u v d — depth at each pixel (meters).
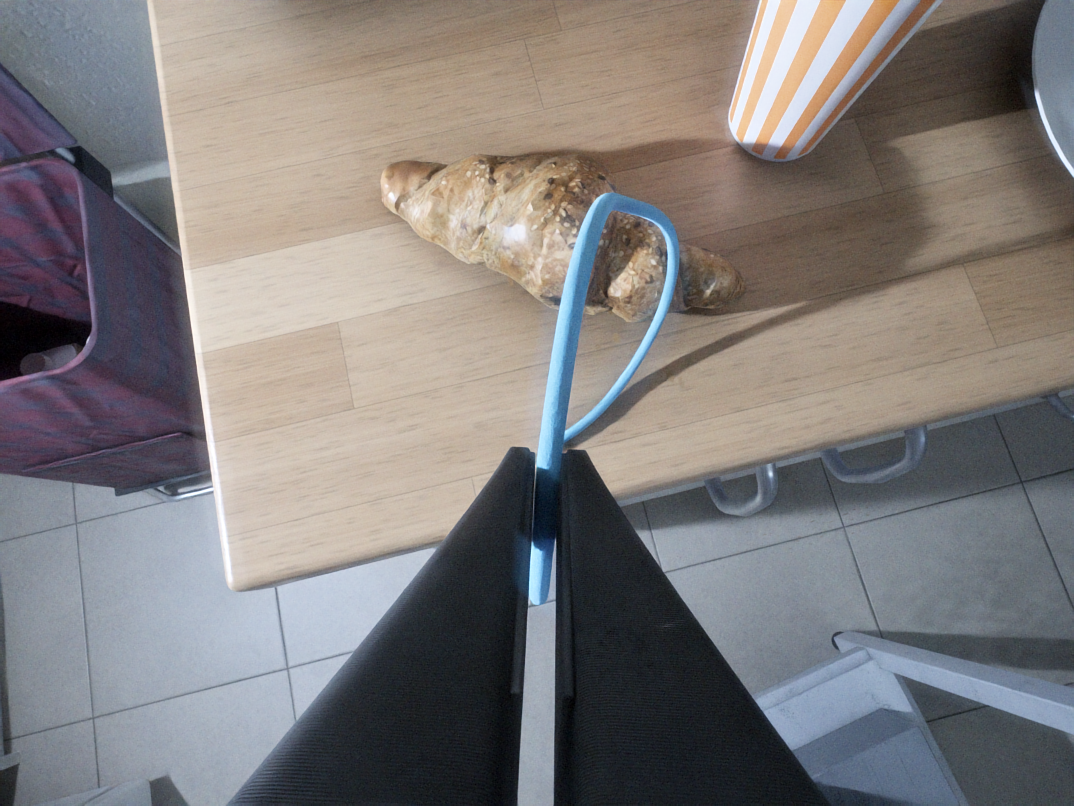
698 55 0.334
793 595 1.145
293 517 0.286
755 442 0.290
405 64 0.335
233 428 0.295
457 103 0.330
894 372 0.296
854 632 1.087
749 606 1.142
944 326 0.300
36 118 0.597
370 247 0.313
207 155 0.325
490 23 0.340
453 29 0.339
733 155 0.321
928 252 0.309
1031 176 0.316
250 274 0.311
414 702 0.070
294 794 0.060
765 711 0.967
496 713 0.070
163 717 1.116
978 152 0.320
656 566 0.093
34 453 0.790
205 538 1.181
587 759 0.065
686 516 1.178
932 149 0.320
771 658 1.123
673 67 0.333
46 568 1.174
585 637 0.080
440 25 0.340
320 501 0.287
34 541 1.184
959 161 0.319
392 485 0.288
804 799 0.061
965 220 0.312
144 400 0.710
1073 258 0.307
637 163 0.321
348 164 0.323
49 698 1.126
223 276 0.311
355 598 1.155
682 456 0.289
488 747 0.066
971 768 1.081
